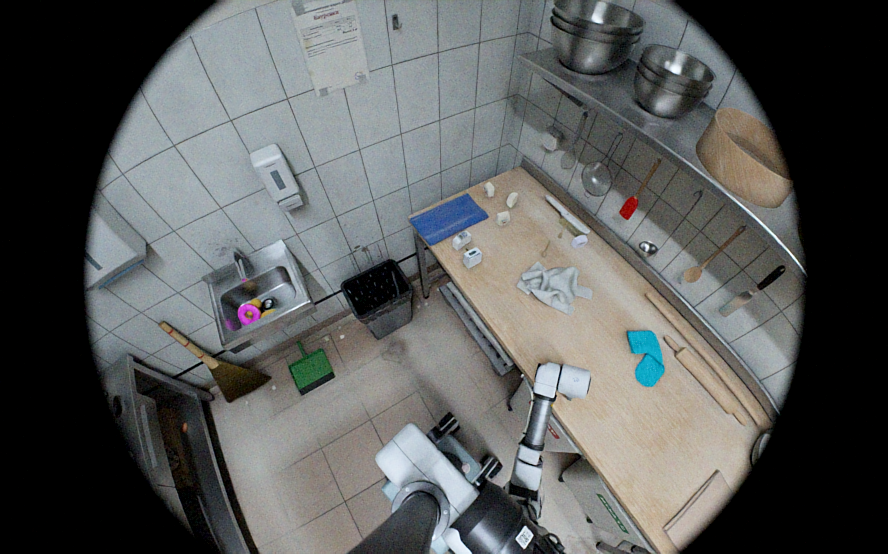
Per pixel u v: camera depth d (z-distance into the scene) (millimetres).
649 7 813
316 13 842
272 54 865
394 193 1601
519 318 1273
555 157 1538
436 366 2022
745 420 988
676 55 781
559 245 1466
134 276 1103
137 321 1252
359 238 1707
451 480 481
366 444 1780
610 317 1270
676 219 1129
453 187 1818
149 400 1293
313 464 1717
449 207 1580
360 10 901
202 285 1344
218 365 1645
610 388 1120
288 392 1935
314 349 2086
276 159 1041
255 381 1867
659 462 978
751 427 1006
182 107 821
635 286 1346
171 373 1625
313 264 1660
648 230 1267
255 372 1854
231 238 1264
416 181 1622
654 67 713
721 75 747
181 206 1041
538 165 1674
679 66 796
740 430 1007
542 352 1197
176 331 1402
